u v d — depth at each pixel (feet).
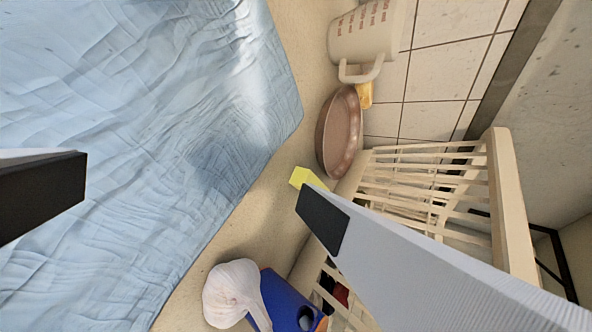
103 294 0.302
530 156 1.080
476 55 0.890
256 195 0.612
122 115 0.282
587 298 1.009
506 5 0.740
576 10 0.676
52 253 0.251
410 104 1.233
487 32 0.818
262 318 0.442
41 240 0.243
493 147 0.859
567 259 1.177
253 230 0.637
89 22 0.238
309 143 0.837
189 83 0.354
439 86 1.067
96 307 0.298
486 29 0.814
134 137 0.298
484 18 0.795
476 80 0.956
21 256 0.232
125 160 0.293
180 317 0.469
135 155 0.303
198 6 0.328
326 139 0.941
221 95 0.415
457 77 0.991
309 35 0.669
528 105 0.929
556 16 0.707
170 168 0.355
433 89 1.095
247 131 0.483
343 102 1.029
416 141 1.406
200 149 0.401
